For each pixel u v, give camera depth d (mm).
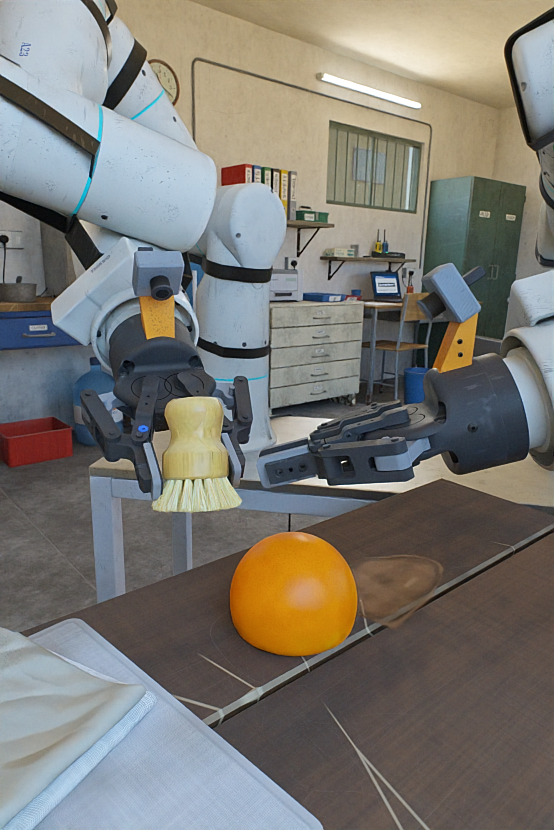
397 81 4759
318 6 3545
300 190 4341
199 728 344
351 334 4122
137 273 435
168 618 454
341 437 379
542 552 573
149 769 316
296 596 403
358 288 4964
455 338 369
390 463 338
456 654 418
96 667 394
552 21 502
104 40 574
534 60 495
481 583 514
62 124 464
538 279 380
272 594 406
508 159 5738
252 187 862
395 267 5219
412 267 5373
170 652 414
